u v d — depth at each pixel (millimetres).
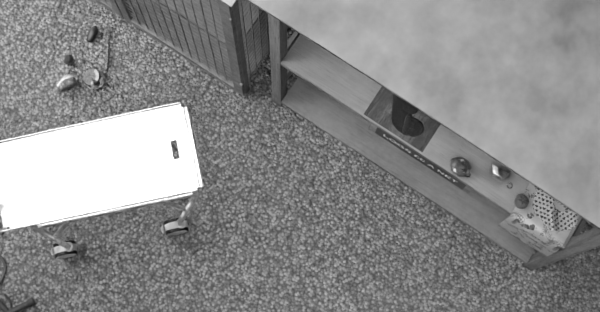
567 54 2977
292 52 3797
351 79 3777
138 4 4124
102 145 3506
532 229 3669
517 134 2969
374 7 3033
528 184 3700
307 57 3793
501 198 3688
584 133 2954
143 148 3505
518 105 2976
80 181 3480
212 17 3573
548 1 2995
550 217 3652
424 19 3019
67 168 3489
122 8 4329
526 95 2977
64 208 3460
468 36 3005
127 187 3476
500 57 2992
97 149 3503
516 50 2990
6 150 3500
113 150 3503
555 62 2978
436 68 3004
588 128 2954
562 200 2943
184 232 4316
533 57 2984
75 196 3469
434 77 3002
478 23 3006
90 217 4096
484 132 2977
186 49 4496
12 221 3449
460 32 3007
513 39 2994
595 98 2960
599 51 2971
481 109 2983
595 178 2940
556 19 2989
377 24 3028
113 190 3474
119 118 3527
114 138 3512
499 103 2981
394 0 3030
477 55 2998
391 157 4330
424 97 2999
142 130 3518
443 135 3735
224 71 4258
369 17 3032
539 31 2990
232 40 3663
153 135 3515
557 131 2961
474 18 3008
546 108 2969
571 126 2959
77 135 3513
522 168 2960
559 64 2977
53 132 3515
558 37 2984
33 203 3462
